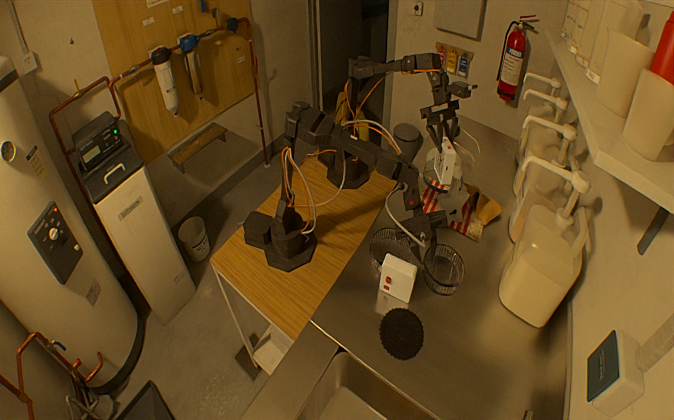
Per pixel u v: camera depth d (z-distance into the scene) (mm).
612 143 261
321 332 651
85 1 1040
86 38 1118
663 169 227
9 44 758
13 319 867
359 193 1193
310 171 1305
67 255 942
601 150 247
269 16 2250
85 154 1120
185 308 1724
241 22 1947
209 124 2097
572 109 902
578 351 442
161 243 1458
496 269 739
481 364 570
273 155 2870
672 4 257
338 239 1029
